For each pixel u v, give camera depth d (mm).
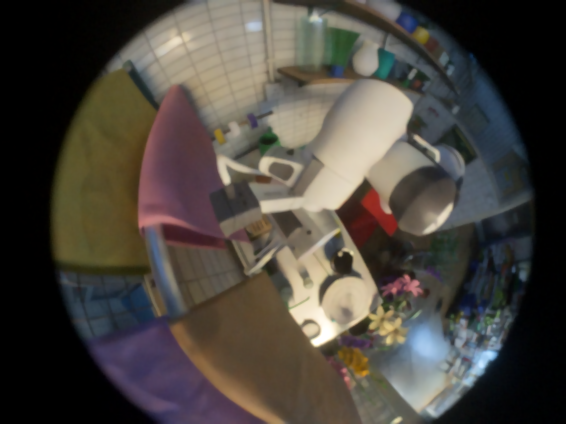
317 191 157
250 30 128
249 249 618
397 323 380
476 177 522
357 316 510
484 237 1191
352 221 1391
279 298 250
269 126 612
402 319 1215
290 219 204
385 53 207
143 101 104
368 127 99
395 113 82
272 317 162
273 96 454
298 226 200
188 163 154
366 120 95
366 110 90
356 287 544
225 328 78
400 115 83
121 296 360
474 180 564
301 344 179
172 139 115
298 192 161
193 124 231
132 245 83
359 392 311
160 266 62
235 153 711
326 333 522
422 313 1201
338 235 611
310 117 718
